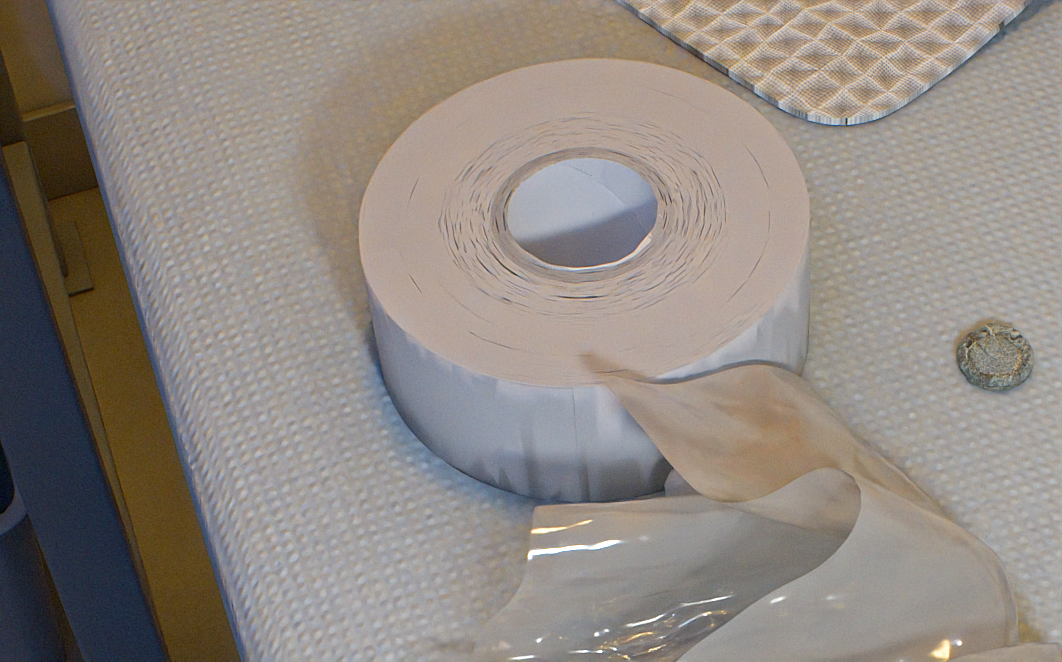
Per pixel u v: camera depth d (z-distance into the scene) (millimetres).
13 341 1155
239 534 581
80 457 1229
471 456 575
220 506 589
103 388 1772
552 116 590
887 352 599
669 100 592
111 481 1550
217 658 1649
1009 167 631
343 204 628
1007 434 586
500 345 552
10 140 1708
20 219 1104
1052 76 648
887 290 610
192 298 616
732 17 657
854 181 629
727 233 569
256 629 571
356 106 646
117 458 1739
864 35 653
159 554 1694
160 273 624
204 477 595
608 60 599
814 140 637
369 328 606
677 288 560
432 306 559
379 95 648
